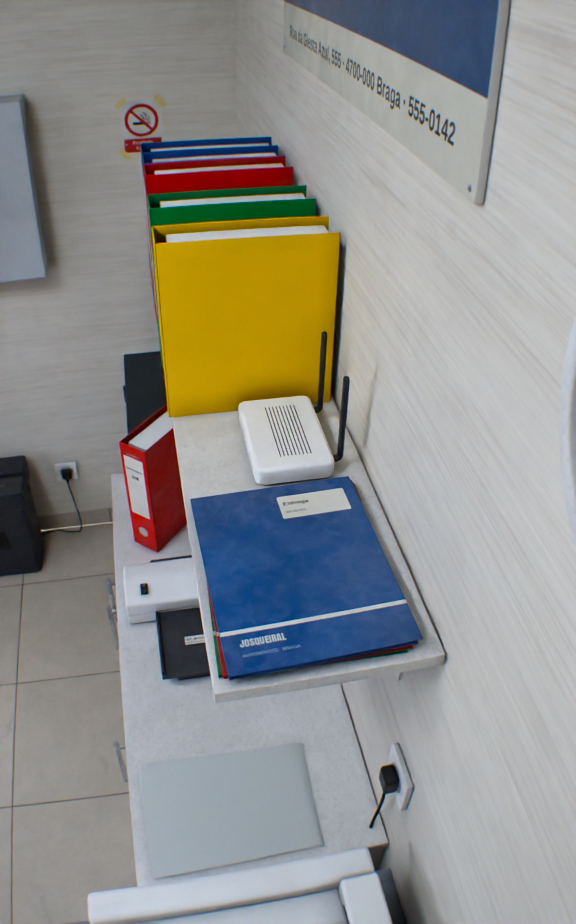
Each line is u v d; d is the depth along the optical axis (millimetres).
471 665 834
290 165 1463
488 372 711
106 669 2452
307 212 1251
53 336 2432
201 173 1351
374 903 1009
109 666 2462
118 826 2024
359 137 1003
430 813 1033
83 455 2765
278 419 1217
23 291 2307
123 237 2268
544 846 675
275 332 1209
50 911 1815
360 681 1387
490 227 663
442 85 685
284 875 1053
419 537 970
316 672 881
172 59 1953
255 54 1684
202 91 2030
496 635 758
